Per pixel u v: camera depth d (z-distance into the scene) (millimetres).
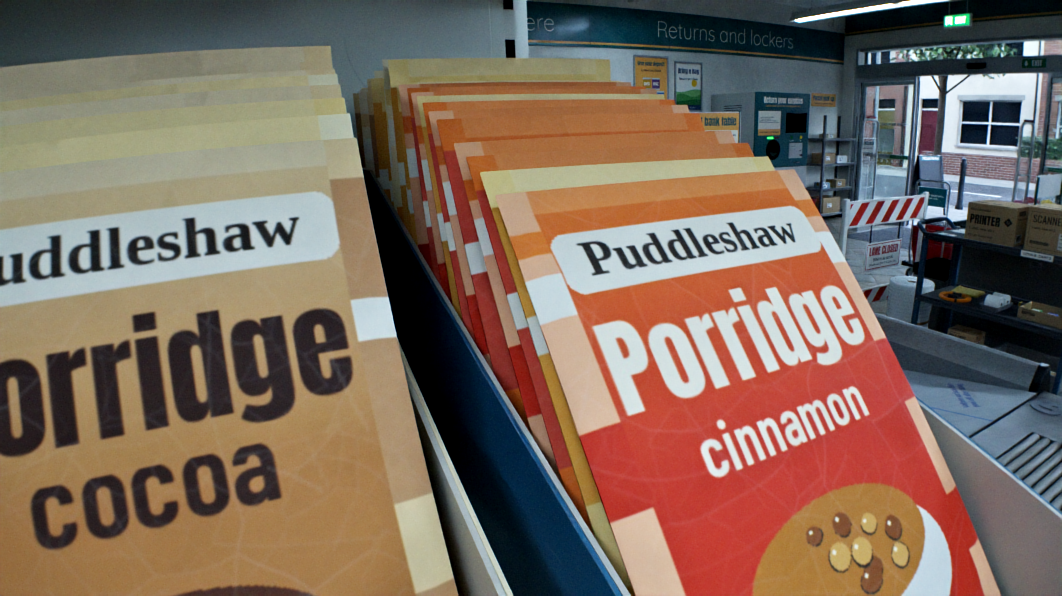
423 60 265
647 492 133
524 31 424
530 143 198
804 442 152
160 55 168
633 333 152
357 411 136
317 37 360
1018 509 153
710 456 141
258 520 121
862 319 182
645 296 158
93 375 117
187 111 151
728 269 173
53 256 120
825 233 197
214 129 148
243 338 131
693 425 144
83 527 108
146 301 125
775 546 136
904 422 168
